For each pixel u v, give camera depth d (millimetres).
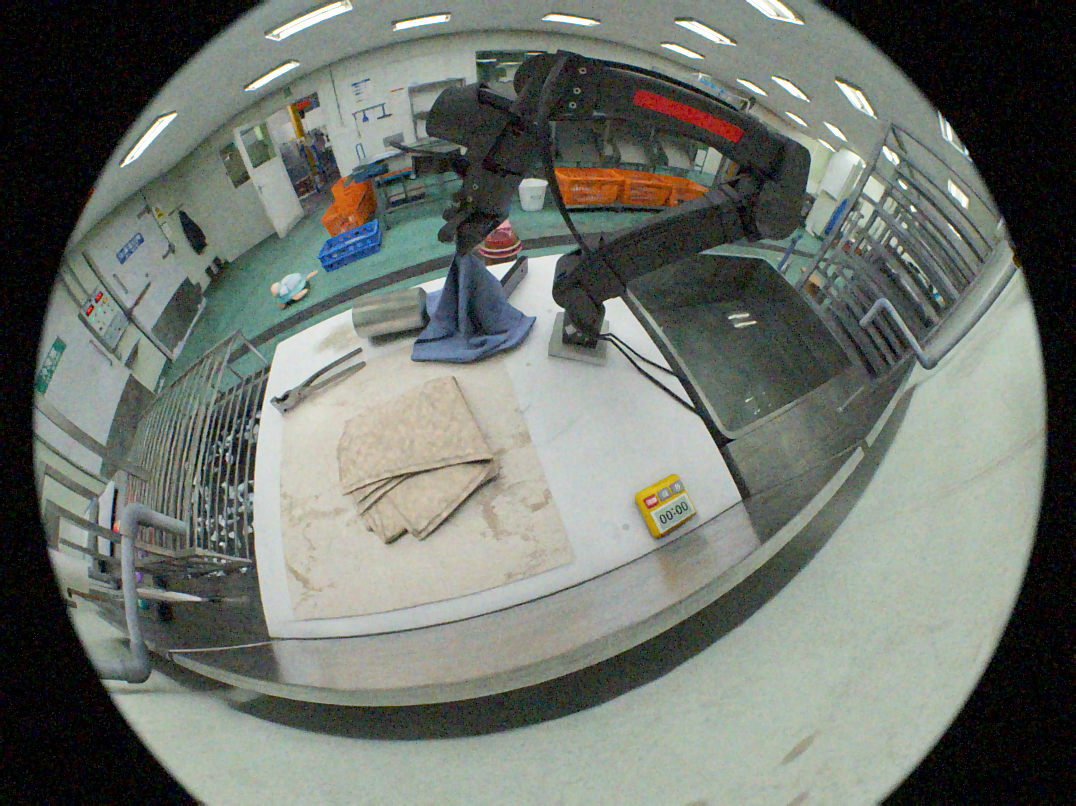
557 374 429
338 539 308
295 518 313
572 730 102
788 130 2793
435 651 159
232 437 364
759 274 749
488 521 332
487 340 430
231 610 251
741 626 138
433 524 315
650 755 62
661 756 59
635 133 2023
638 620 116
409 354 441
